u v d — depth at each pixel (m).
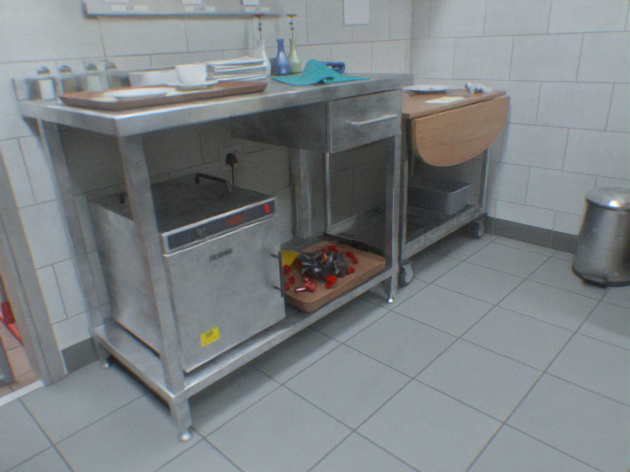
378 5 2.368
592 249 2.056
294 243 2.205
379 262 1.917
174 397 1.286
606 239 2.002
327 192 2.244
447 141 1.969
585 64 2.095
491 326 1.824
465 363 1.627
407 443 1.320
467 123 2.055
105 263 1.522
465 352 1.683
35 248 1.492
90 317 1.591
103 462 1.303
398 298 2.047
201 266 1.293
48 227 1.505
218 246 1.318
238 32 1.832
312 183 2.329
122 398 1.538
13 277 1.456
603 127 2.121
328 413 1.438
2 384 1.618
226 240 1.333
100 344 1.636
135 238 1.303
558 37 2.135
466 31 2.405
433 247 2.518
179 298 1.266
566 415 1.391
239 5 1.774
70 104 1.192
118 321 1.605
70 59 1.438
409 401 1.470
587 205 2.051
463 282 2.153
